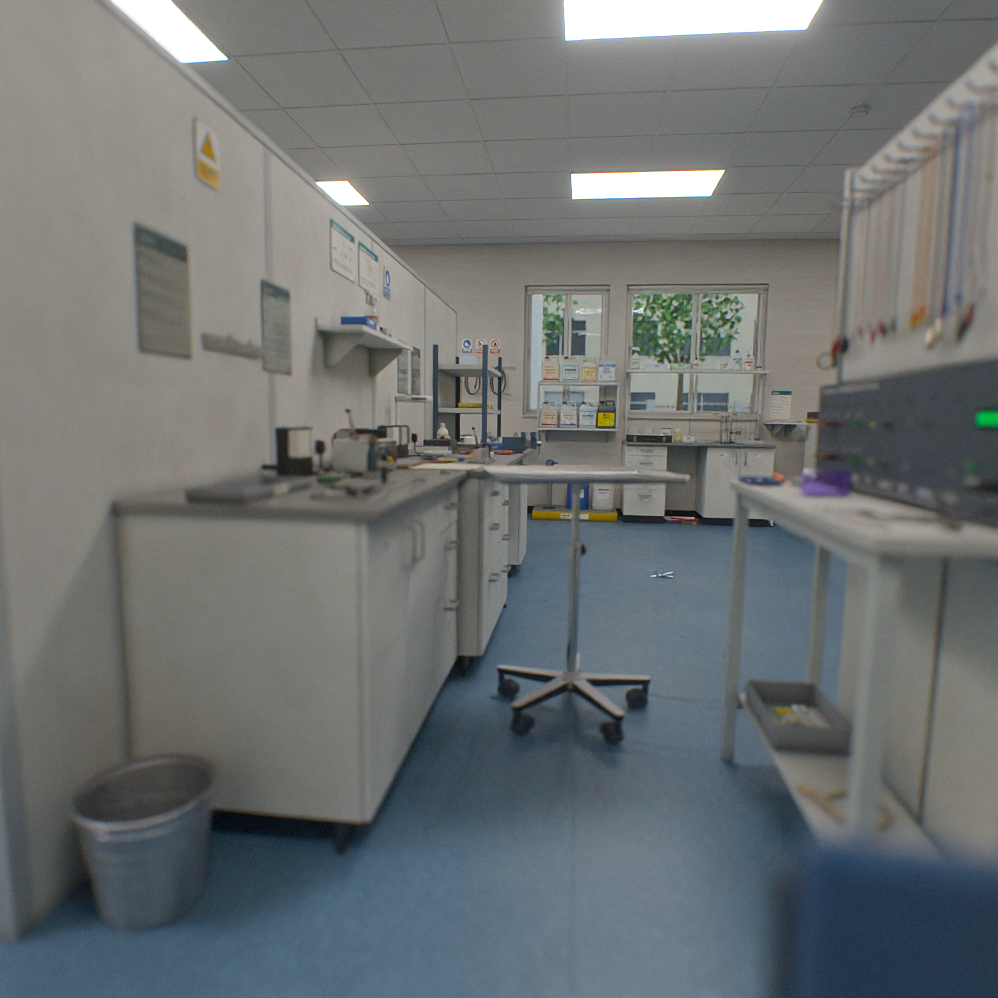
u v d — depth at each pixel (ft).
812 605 6.498
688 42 10.831
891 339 5.193
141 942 4.219
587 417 23.177
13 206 4.028
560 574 14.738
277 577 4.928
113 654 5.043
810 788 4.796
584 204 19.123
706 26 10.296
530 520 22.696
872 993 1.118
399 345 10.422
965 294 4.185
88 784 4.590
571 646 7.650
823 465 6.093
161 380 5.539
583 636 10.494
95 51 4.653
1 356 3.982
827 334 22.558
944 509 4.040
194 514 4.923
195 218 5.948
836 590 13.620
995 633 4.083
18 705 4.173
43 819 4.390
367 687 4.947
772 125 13.809
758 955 4.195
